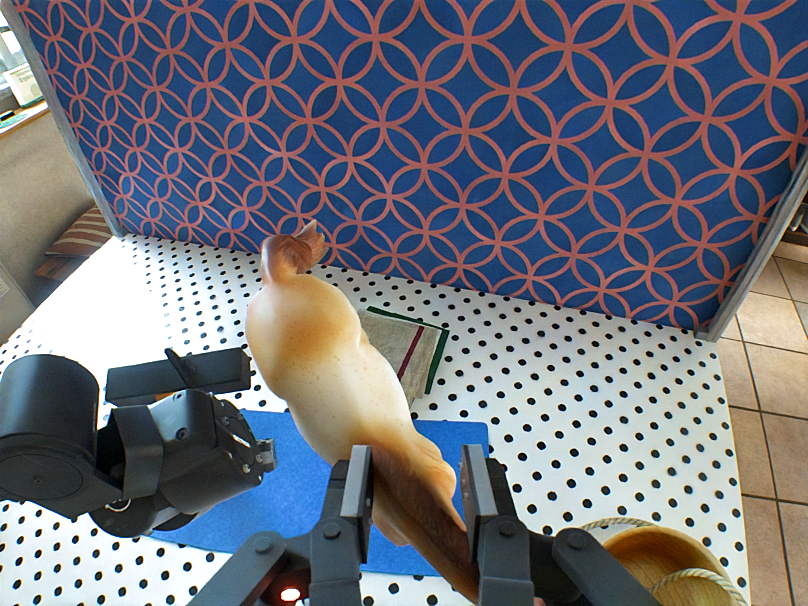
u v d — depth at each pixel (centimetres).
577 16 41.9
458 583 13.1
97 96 68.4
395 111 56.7
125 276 84.2
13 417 15.5
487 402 60.1
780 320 159.2
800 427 124.4
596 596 9.1
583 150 52.8
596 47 43.6
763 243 50.8
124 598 41.5
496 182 60.0
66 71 65.8
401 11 47.0
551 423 57.1
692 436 54.0
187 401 21.9
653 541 38.9
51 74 67.2
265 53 55.3
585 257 64.1
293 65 55.7
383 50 51.1
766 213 49.6
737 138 44.8
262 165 70.0
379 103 56.5
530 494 50.4
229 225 83.1
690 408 57.1
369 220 71.8
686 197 52.3
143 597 41.8
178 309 76.2
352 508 12.3
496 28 45.5
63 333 73.0
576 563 10.1
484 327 70.0
